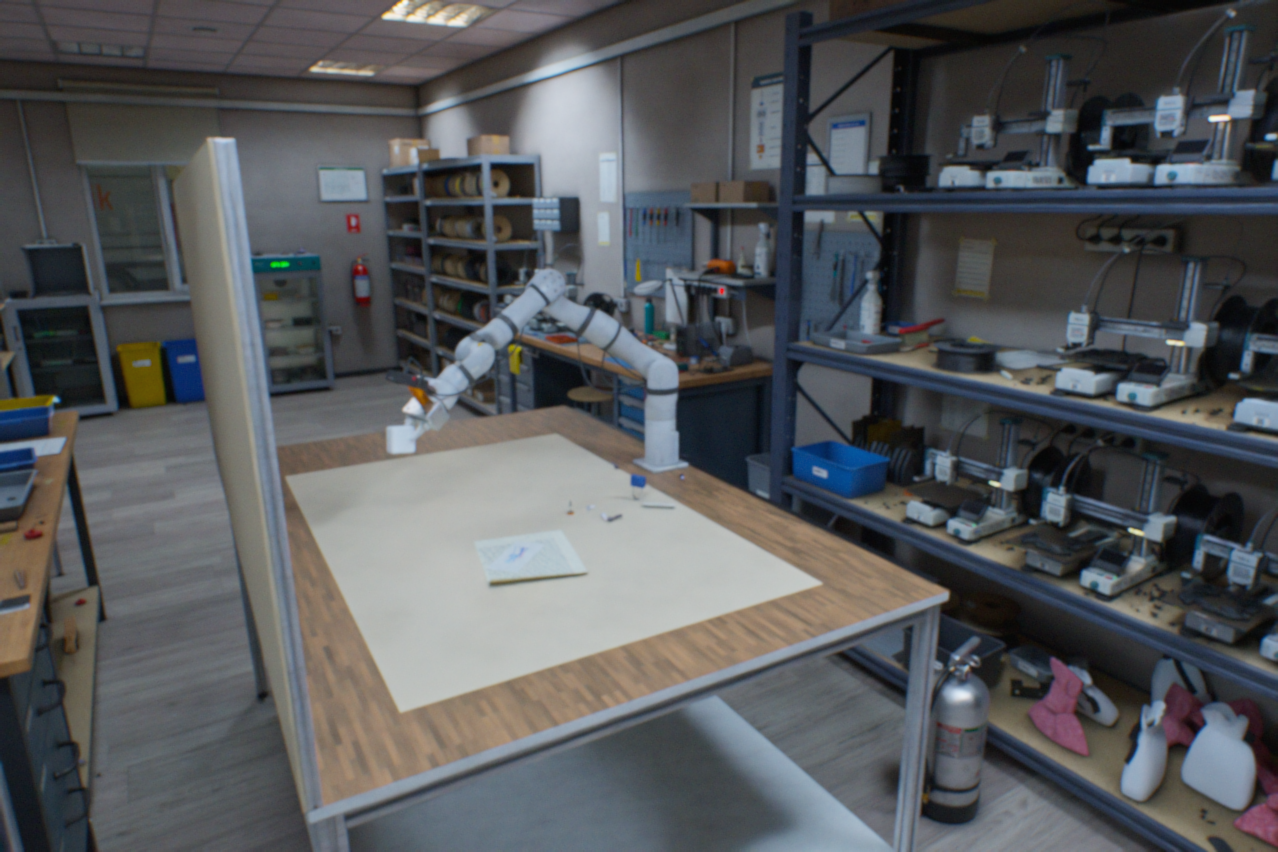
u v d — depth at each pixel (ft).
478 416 22.065
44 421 9.542
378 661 4.809
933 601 5.541
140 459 18.597
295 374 25.985
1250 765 6.920
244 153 24.285
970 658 7.452
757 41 12.680
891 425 10.602
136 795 7.974
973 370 8.150
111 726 9.039
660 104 15.126
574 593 5.623
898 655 9.488
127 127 22.612
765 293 12.773
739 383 12.995
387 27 17.809
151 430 20.999
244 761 8.452
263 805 7.829
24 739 5.085
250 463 3.328
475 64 22.184
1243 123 7.419
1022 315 9.564
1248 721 7.539
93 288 23.073
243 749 8.639
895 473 10.062
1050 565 7.545
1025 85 9.118
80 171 22.577
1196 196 5.936
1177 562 7.614
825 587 5.680
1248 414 5.992
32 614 5.391
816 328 12.445
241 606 11.727
